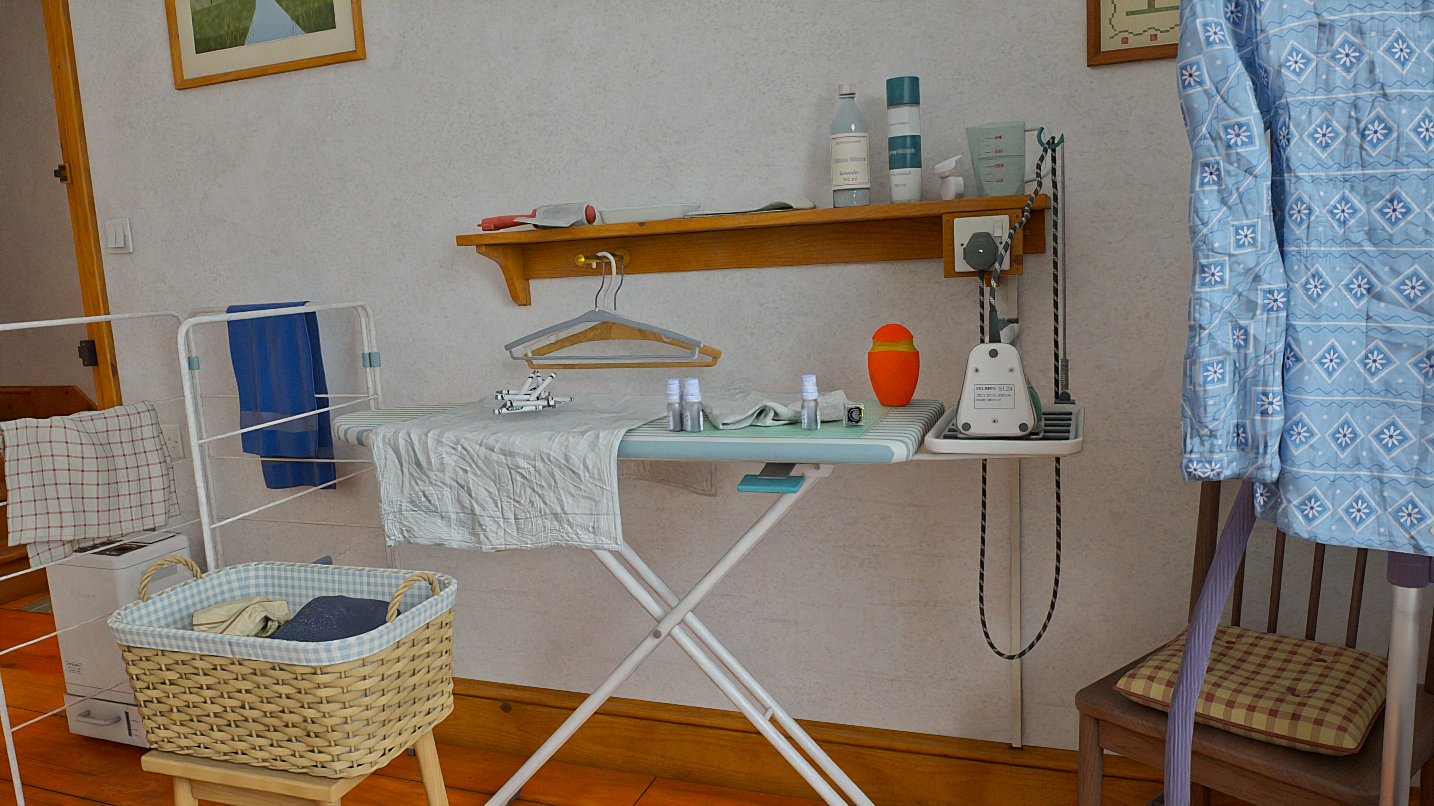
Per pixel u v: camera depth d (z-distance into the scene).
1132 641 1.757
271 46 2.214
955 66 1.709
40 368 4.437
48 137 4.189
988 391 1.269
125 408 2.204
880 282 1.816
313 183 2.239
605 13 1.923
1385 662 1.356
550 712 2.210
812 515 1.936
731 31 1.840
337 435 1.730
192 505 2.542
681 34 1.876
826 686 1.984
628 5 1.904
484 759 2.255
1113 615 1.761
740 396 1.516
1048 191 1.688
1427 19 0.847
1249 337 0.920
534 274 2.050
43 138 4.201
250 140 2.285
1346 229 0.895
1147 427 1.691
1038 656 1.821
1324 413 0.906
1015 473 1.770
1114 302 1.679
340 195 2.218
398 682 1.368
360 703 1.313
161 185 2.407
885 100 1.761
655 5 1.885
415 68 2.096
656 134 1.926
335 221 2.234
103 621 2.321
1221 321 0.932
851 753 1.963
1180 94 0.930
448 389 2.196
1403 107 0.852
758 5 1.814
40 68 4.144
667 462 1.850
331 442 2.243
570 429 1.508
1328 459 0.910
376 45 2.122
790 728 1.636
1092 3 1.602
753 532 1.505
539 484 1.465
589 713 1.674
